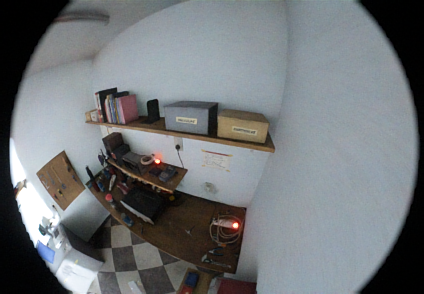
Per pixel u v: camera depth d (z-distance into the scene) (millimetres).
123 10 224
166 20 434
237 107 644
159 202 927
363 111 74
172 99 723
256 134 476
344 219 82
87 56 538
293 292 70
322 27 100
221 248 685
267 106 592
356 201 71
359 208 60
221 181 957
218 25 422
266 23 350
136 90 756
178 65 599
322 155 196
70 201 628
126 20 351
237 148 771
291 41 327
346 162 116
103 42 485
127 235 1201
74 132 766
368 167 62
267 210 490
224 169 884
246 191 941
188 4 352
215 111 602
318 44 153
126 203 835
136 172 853
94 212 1038
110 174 1244
